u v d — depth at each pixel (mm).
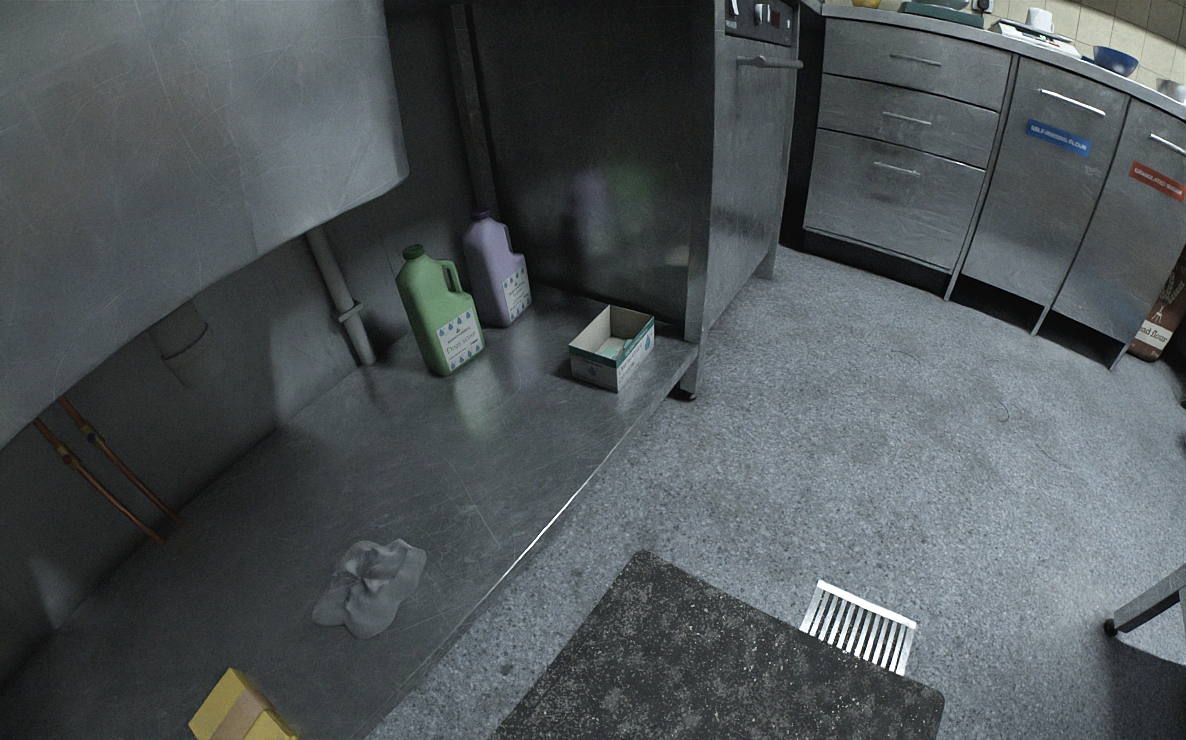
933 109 896
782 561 652
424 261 711
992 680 402
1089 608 408
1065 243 800
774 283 1338
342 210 259
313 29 182
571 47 662
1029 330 1034
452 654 579
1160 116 403
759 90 774
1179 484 478
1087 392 793
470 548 552
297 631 449
